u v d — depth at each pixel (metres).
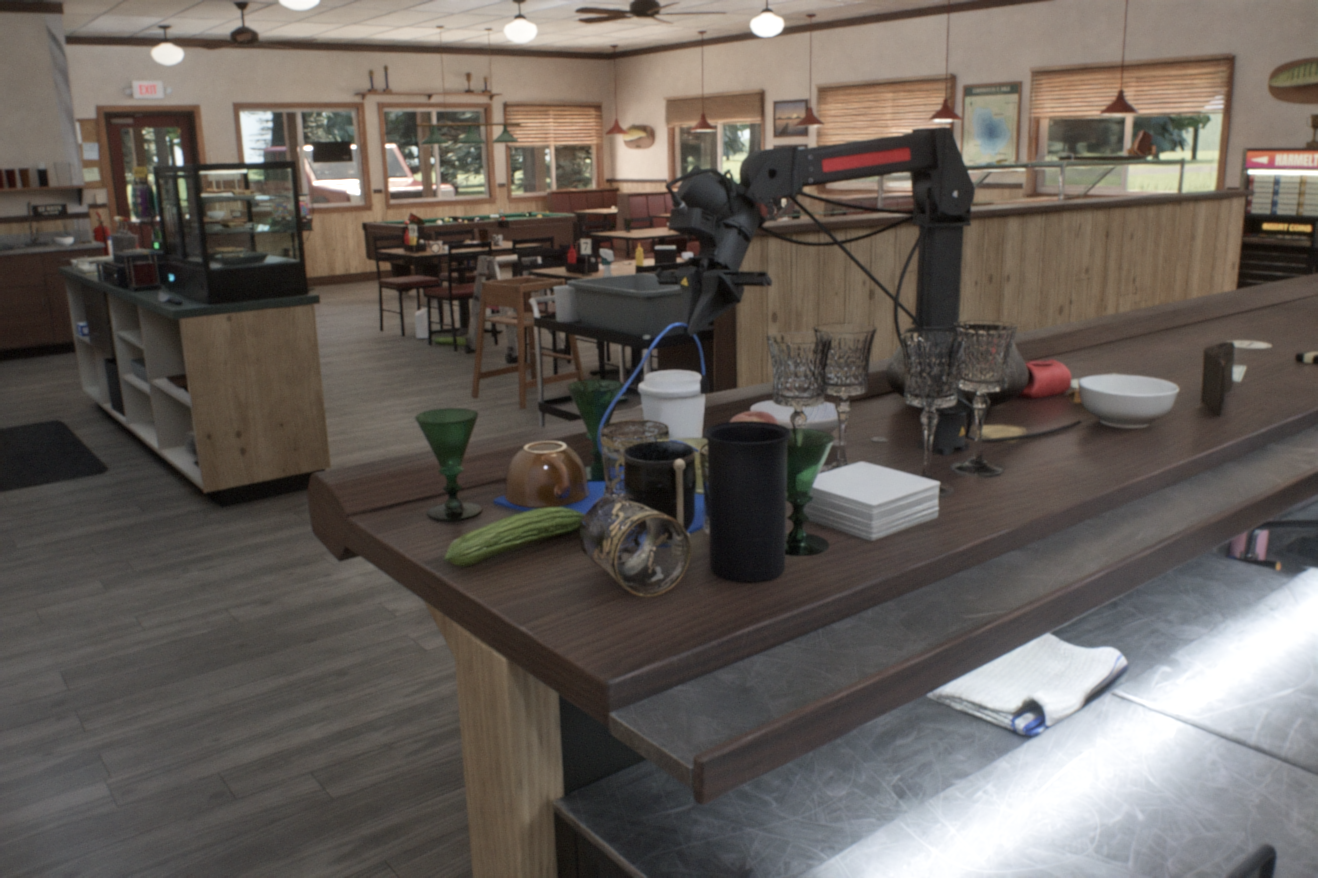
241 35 8.832
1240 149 8.665
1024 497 1.338
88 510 4.795
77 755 2.782
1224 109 8.653
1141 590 1.583
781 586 1.084
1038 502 1.318
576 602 1.057
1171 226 5.362
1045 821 1.000
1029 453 1.528
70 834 2.446
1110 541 1.259
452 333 8.497
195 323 4.556
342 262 13.399
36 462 5.594
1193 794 1.033
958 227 1.452
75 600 3.793
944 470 1.458
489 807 1.136
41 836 2.438
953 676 0.995
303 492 4.991
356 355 8.463
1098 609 1.523
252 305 4.688
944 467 1.471
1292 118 8.304
